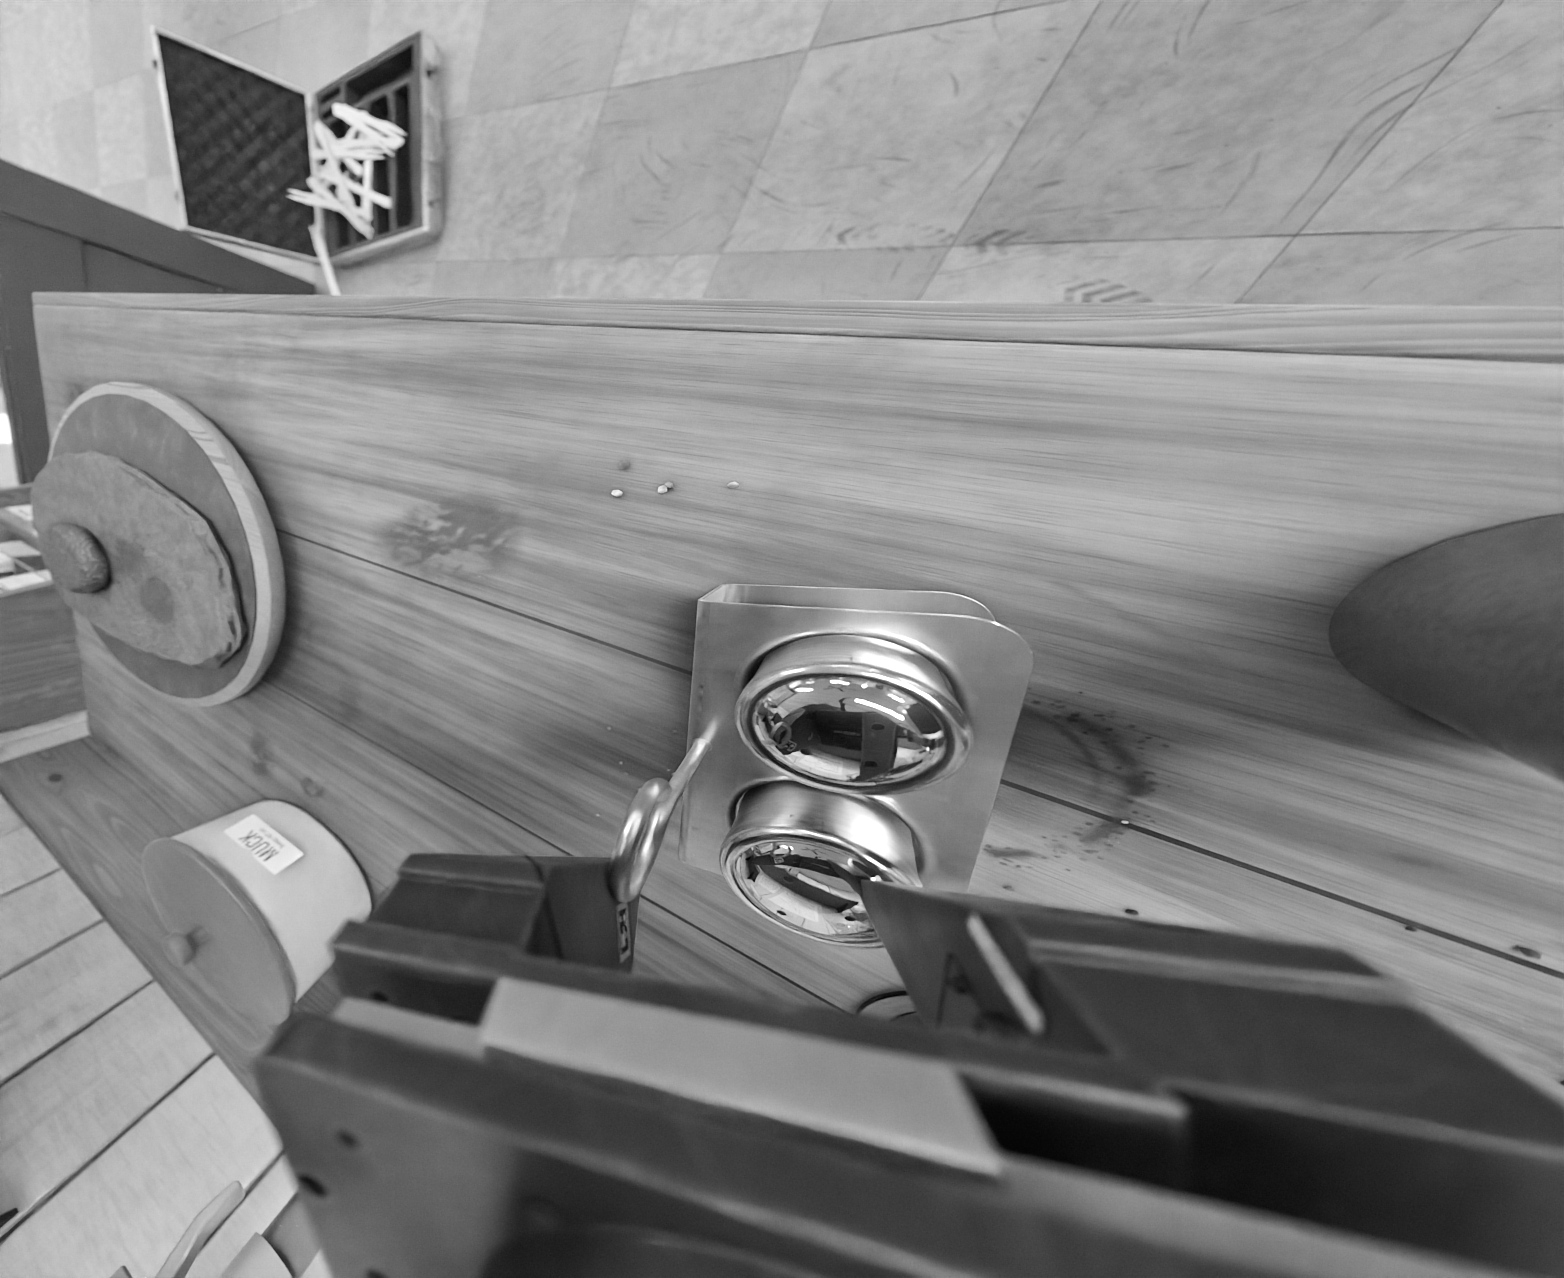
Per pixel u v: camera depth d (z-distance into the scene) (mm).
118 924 469
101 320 397
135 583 373
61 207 940
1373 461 117
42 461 1110
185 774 557
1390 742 127
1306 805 137
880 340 157
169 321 350
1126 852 159
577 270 1011
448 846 341
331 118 1140
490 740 294
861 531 173
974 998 74
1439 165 529
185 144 1071
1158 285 644
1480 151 516
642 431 202
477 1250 50
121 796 613
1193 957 52
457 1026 61
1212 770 144
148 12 1438
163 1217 323
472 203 1088
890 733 118
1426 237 543
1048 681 158
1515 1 489
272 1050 56
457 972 64
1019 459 148
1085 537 145
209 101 1068
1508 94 502
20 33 1789
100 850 539
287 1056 55
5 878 518
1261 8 558
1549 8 482
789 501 182
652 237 926
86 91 1680
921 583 168
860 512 171
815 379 168
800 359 169
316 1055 55
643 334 193
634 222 935
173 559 333
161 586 353
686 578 209
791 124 786
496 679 278
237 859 366
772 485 183
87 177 1807
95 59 1613
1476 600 96
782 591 189
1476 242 530
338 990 445
